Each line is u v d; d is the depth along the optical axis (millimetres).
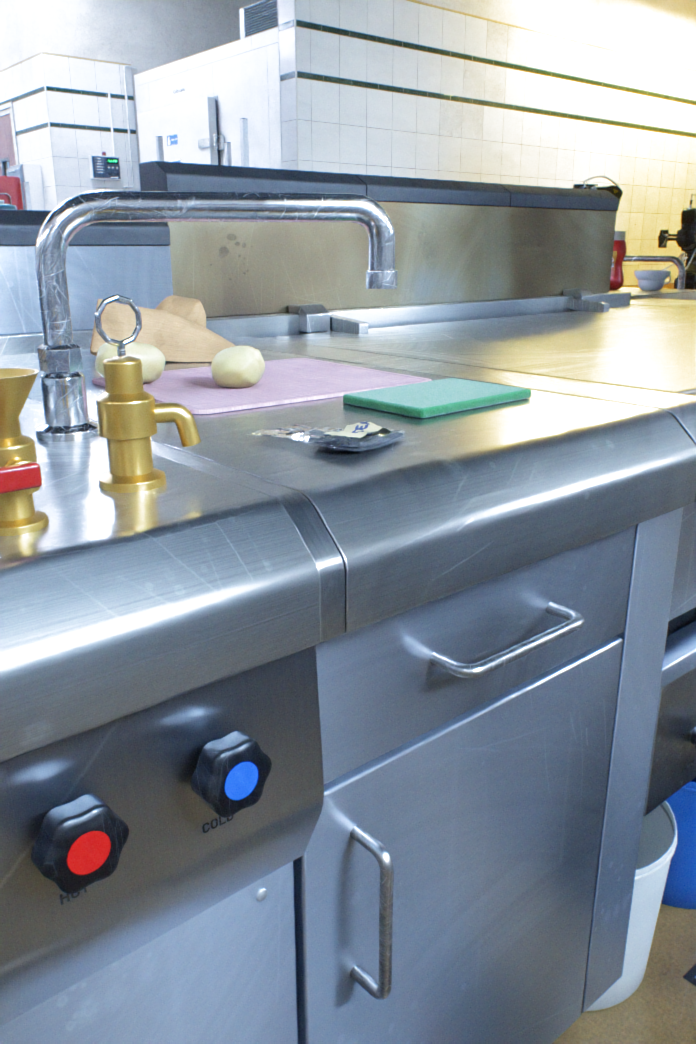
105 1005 498
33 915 410
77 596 383
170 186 1229
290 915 587
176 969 528
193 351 1043
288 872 575
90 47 6165
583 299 1843
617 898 943
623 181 6431
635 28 6097
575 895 867
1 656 353
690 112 6788
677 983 1230
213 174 1274
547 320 1604
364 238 1490
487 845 731
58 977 445
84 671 376
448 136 5173
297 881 591
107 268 1187
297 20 4316
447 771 665
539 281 1831
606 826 880
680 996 1209
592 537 627
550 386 846
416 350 1148
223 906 542
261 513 457
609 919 943
